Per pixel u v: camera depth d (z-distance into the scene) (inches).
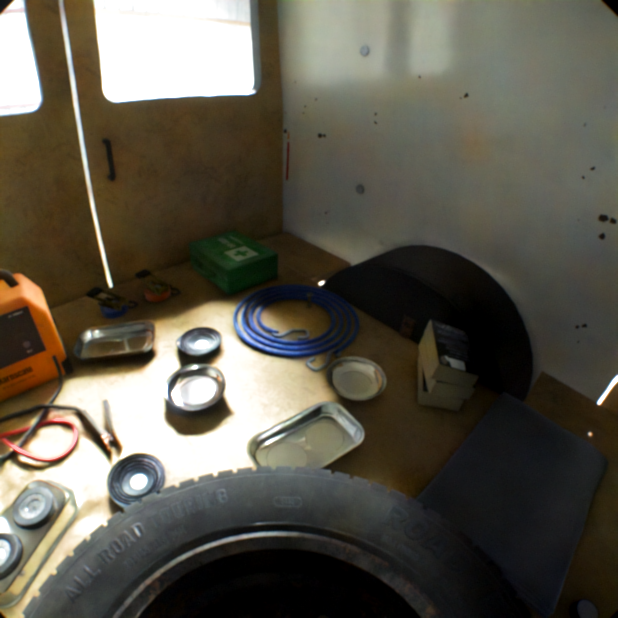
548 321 38.62
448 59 33.91
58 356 32.30
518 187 35.96
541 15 25.54
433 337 33.55
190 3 175.44
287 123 56.37
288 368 37.48
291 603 17.55
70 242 42.11
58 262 42.04
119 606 12.62
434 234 46.88
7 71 137.99
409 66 37.61
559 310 37.31
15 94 145.04
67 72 32.37
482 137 35.84
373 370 36.46
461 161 39.60
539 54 27.29
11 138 31.75
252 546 15.90
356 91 44.69
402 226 50.18
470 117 35.63
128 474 25.33
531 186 34.75
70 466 25.47
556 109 28.57
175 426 30.28
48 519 20.59
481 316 37.05
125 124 40.02
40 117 32.81
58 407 29.43
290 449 28.75
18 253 37.73
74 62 32.31
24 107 151.05
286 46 48.16
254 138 53.97
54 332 31.13
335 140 52.43
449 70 34.50
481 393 35.59
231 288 47.75
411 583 14.35
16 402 29.95
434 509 23.54
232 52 202.61
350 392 34.14
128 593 13.09
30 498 21.23
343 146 51.92
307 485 18.43
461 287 38.96
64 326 40.46
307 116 53.54
